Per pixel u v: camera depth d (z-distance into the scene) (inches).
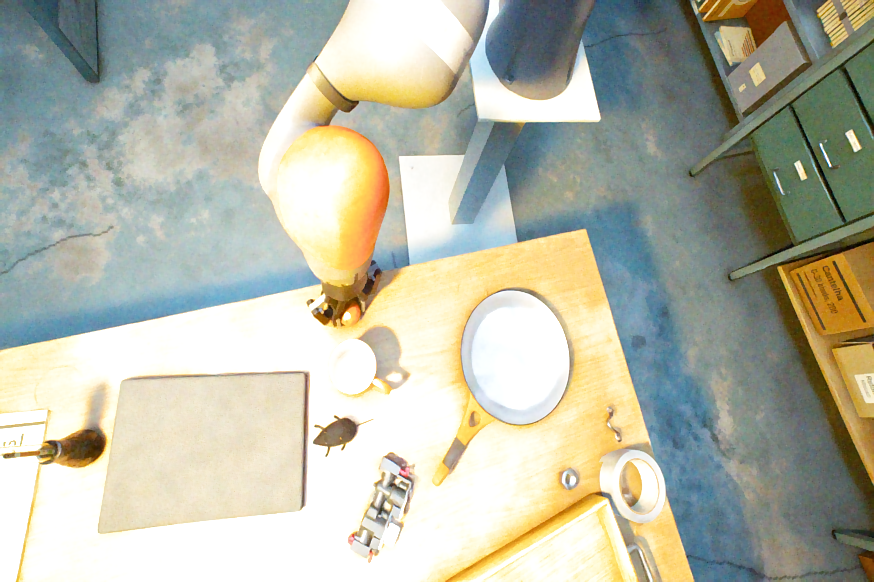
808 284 67.95
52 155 59.09
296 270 61.45
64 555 23.38
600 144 78.23
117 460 24.22
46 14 53.44
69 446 22.68
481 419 28.58
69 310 54.54
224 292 58.73
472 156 53.36
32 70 61.61
